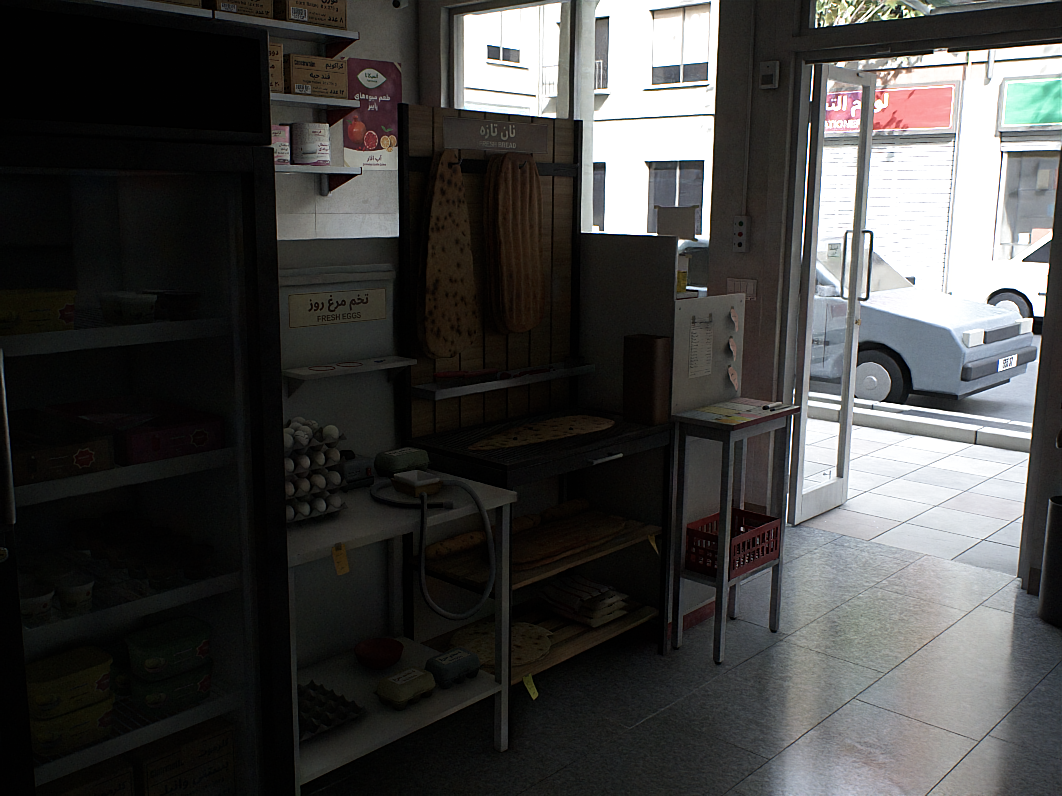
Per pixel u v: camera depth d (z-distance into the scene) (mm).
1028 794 2952
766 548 3987
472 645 3478
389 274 3230
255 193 2130
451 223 3319
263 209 2149
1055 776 3046
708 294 5344
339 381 3167
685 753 3152
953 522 5450
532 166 3514
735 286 5216
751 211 5117
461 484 2939
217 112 2049
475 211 3472
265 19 5332
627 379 3653
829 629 4074
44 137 1813
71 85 1838
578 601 3671
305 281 3007
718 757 3131
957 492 6011
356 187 6334
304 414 3088
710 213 5275
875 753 3163
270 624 2301
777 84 4925
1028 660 3816
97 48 1862
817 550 4992
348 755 2702
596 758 3119
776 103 4954
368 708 2951
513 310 3510
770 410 3787
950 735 3274
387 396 3313
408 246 3264
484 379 3483
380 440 3316
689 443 3739
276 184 5925
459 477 3160
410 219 3272
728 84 5113
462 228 3359
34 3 1776
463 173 3410
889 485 6145
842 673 3696
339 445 3199
